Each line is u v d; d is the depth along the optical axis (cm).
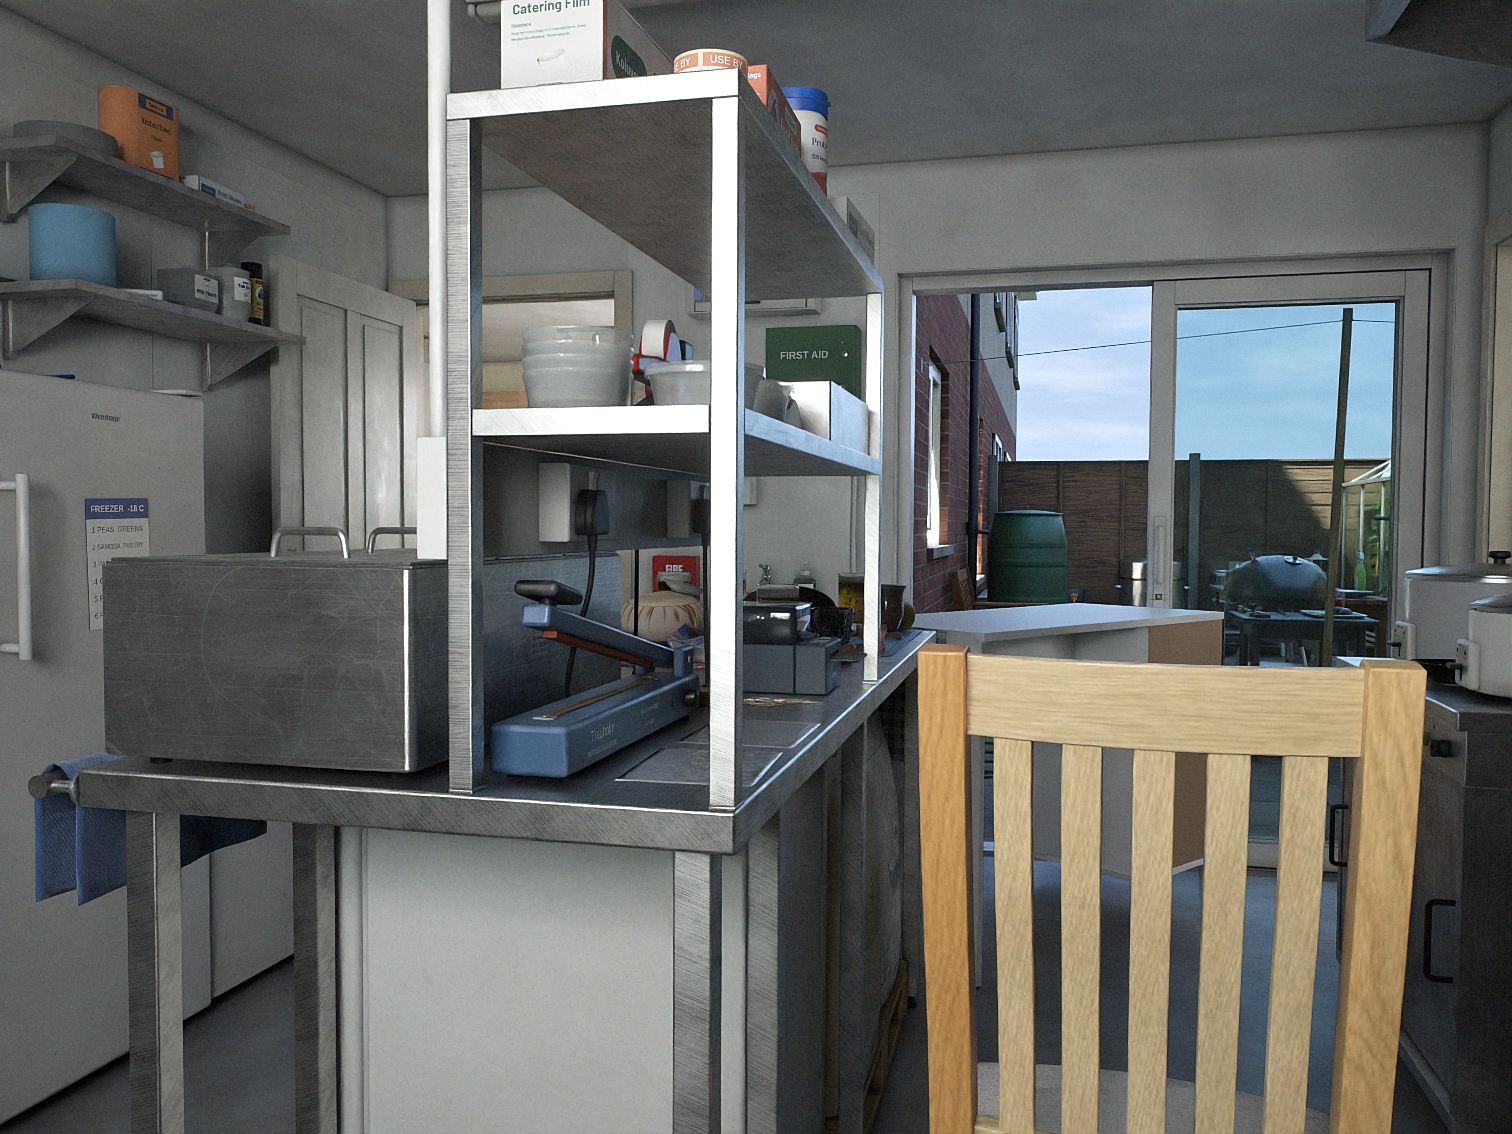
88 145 293.3
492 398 905.0
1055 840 372.1
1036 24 303.3
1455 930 209.3
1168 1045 268.4
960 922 106.8
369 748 116.0
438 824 112.8
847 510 428.1
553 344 847.5
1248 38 311.3
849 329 412.4
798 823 175.5
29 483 218.8
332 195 432.7
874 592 192.0
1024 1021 109.5
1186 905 368.0
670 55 324.6
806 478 431.3
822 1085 196.6
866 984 217.2
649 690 141.2
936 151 406.5
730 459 104.5
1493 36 200.4
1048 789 373.7
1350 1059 99.6
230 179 379.0
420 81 344.7
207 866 275.3
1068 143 397.3
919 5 292.6
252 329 344.7
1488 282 368.7
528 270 454.8
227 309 378.5
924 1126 231.6
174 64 332.9
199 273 334.8
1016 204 410.1
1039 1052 264.5
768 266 171.1
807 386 156.8
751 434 109.2
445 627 120.6
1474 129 375.3
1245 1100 139.6
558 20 111.9
